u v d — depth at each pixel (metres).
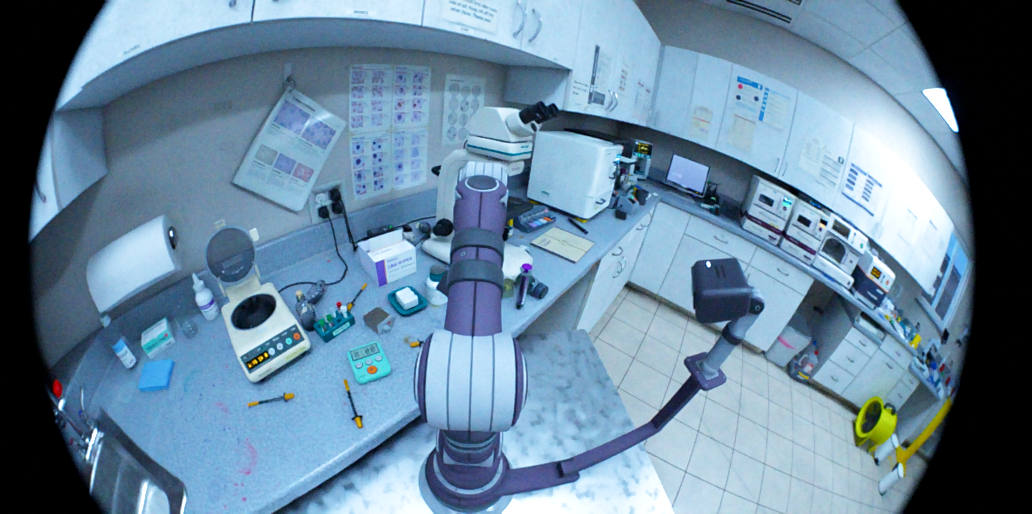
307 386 0.435
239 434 0.303
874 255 0.850
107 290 0.179
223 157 0.461
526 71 1.033
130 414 0.169
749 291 0.235
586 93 1.060
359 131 0.753
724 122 1.589
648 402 1.443
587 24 0.846
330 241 0.816
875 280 0.814
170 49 0.134
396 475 0.419
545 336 0.788
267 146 0.540
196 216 0.449
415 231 0.993
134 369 0.255
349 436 0.377
